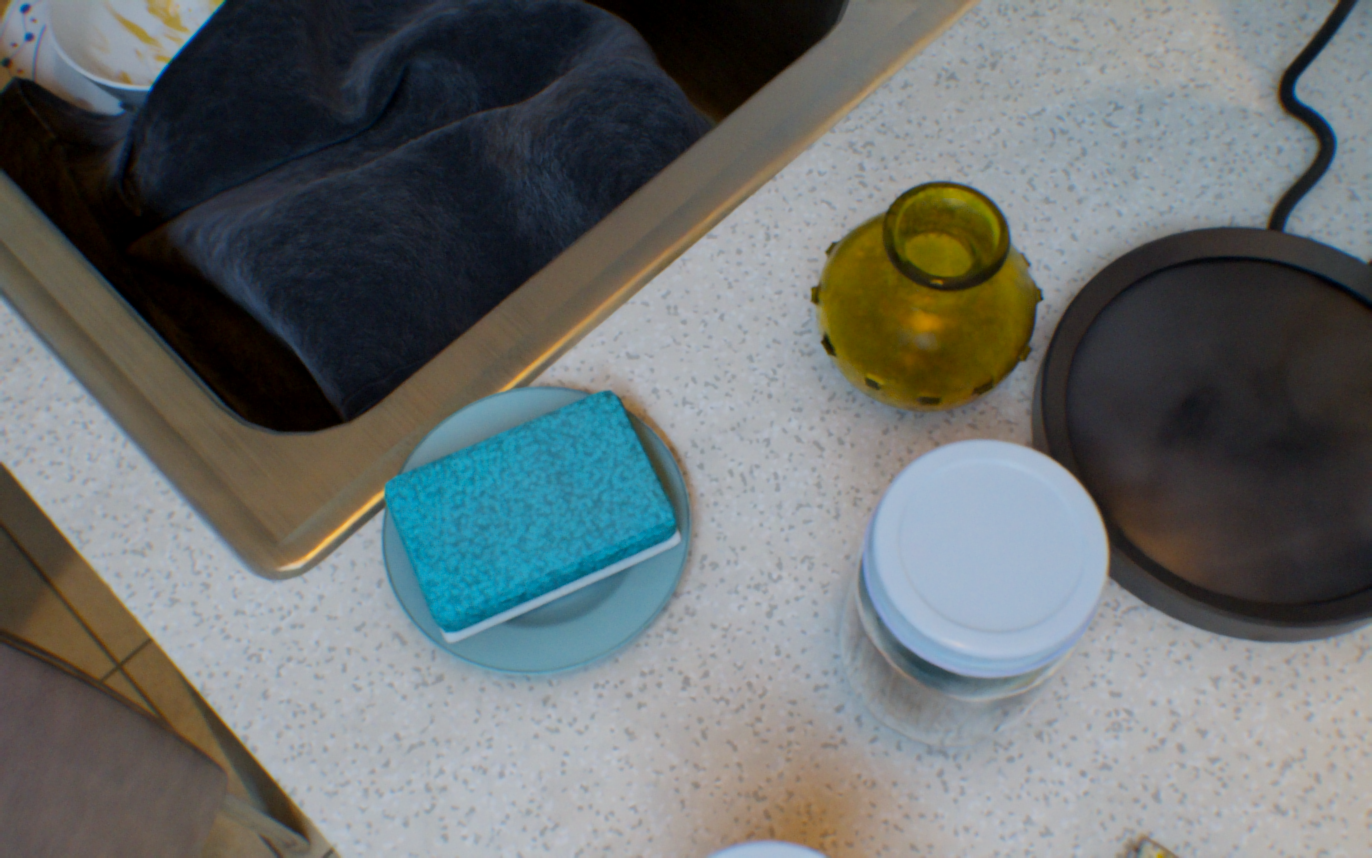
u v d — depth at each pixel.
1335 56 0.688
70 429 0.623
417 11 0.923
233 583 0.592
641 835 0.546
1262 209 0.653
